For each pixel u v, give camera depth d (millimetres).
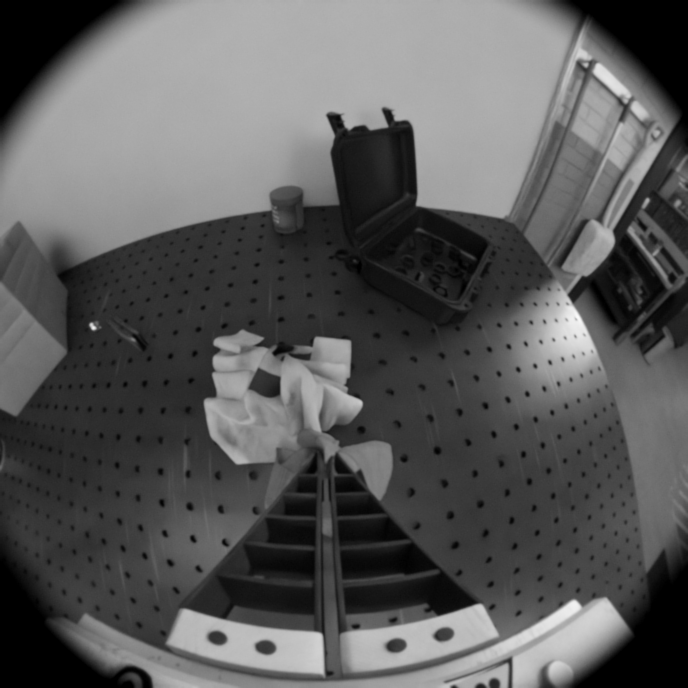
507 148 496
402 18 206
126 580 180
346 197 372
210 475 311
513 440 356
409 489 330
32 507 174
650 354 1446
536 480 316
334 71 333
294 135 468
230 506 292
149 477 292
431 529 288
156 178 454
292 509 97
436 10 177
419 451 349
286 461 309
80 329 417
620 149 436
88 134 247
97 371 370
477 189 633
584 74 241
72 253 504
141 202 493
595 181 596
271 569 65
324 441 145
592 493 285
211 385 382
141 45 143
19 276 220
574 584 186
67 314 438
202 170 486
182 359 401
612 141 399
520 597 202
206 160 466
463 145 508
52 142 197
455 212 697
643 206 623
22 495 175
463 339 452
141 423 335
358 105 417
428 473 332
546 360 439
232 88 324
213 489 301
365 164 408
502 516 291
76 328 417
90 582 148
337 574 54
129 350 401
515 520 284
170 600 185
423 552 61
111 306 455
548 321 495
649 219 1132
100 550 194
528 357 440
